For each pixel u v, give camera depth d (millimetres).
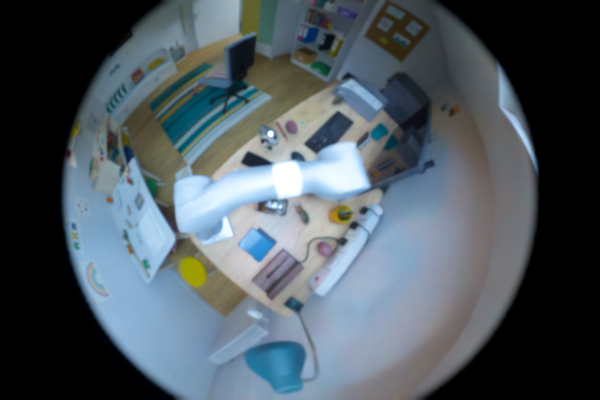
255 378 239
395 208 598
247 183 143
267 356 146
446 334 75
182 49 1269
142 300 394
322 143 727
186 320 624
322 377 171
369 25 813
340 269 529
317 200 678
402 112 854
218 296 1079
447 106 564
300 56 1662
